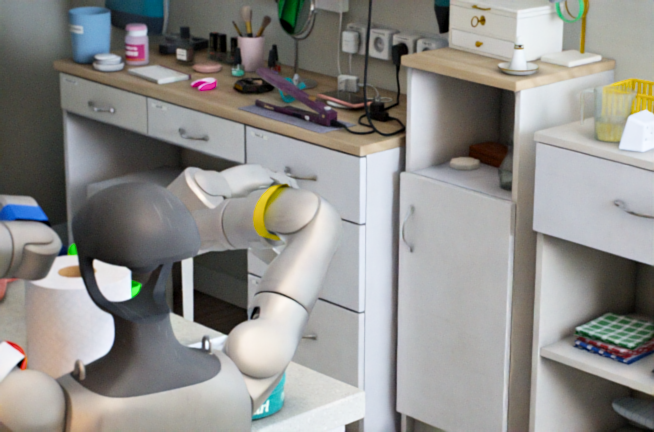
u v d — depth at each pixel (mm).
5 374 1789
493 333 4173
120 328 1862
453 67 4079
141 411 1838
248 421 1923
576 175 3855
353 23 4732
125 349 1856
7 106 5573
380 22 4710
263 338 1952
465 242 4172
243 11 4915
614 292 4233
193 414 1870
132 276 5345
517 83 3959
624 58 4185
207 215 2118
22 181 5680
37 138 5683
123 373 1843
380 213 4301
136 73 4820
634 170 3743
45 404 1813
